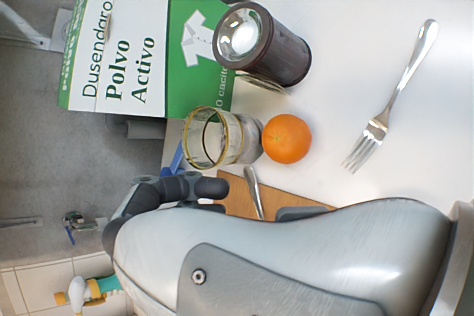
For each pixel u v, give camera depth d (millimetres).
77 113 430
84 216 485
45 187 406
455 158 189
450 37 185
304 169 314
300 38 310
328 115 292
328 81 291
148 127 515
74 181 454
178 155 436
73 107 220
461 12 171
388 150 242
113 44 239
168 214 58
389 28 234
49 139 397
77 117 432
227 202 398
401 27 224
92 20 214
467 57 174
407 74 217
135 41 258
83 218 484
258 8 229
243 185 376
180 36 303
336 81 284
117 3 229
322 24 292
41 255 412
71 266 472
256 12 231
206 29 332
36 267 402
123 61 253
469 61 173
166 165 526
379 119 244
